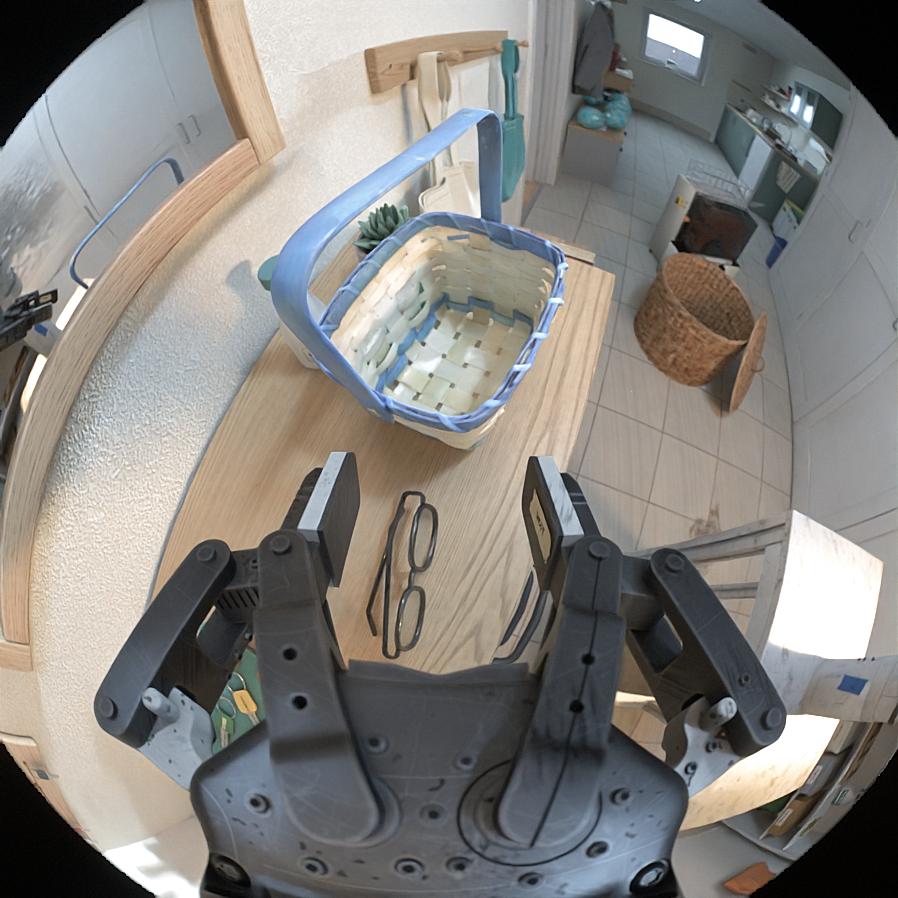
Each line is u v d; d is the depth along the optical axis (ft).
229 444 1.125
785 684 0.725
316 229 0.384
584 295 1.277
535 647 3.568
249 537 1.014
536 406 1.124
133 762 0.624
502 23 1.282
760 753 0.608
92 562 0.675
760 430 4.286
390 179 0.429
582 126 5.213
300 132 0.865
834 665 0.593
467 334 1.206
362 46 0.733
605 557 0.237
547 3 1.983
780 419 4.329
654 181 6.689
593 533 0.288
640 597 0.230
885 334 1.703
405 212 1.117
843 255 2.443
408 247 0.974
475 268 1.045
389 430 1.115
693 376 4.334
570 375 1.157
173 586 0.190
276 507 1.045
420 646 0.899
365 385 0.630
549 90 4.084
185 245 0.735
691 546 1.800
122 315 0.628
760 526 1.195
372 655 0.891
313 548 0.263
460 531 1.006
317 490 0.304
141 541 0.913
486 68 1.621
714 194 3.356
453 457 1.079
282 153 0.865
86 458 0.629
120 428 0.747
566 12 2.080
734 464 4.138
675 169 7.157
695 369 4.191
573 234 5.692
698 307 4.767
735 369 4.663
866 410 2.279
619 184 6.485
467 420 0.698
